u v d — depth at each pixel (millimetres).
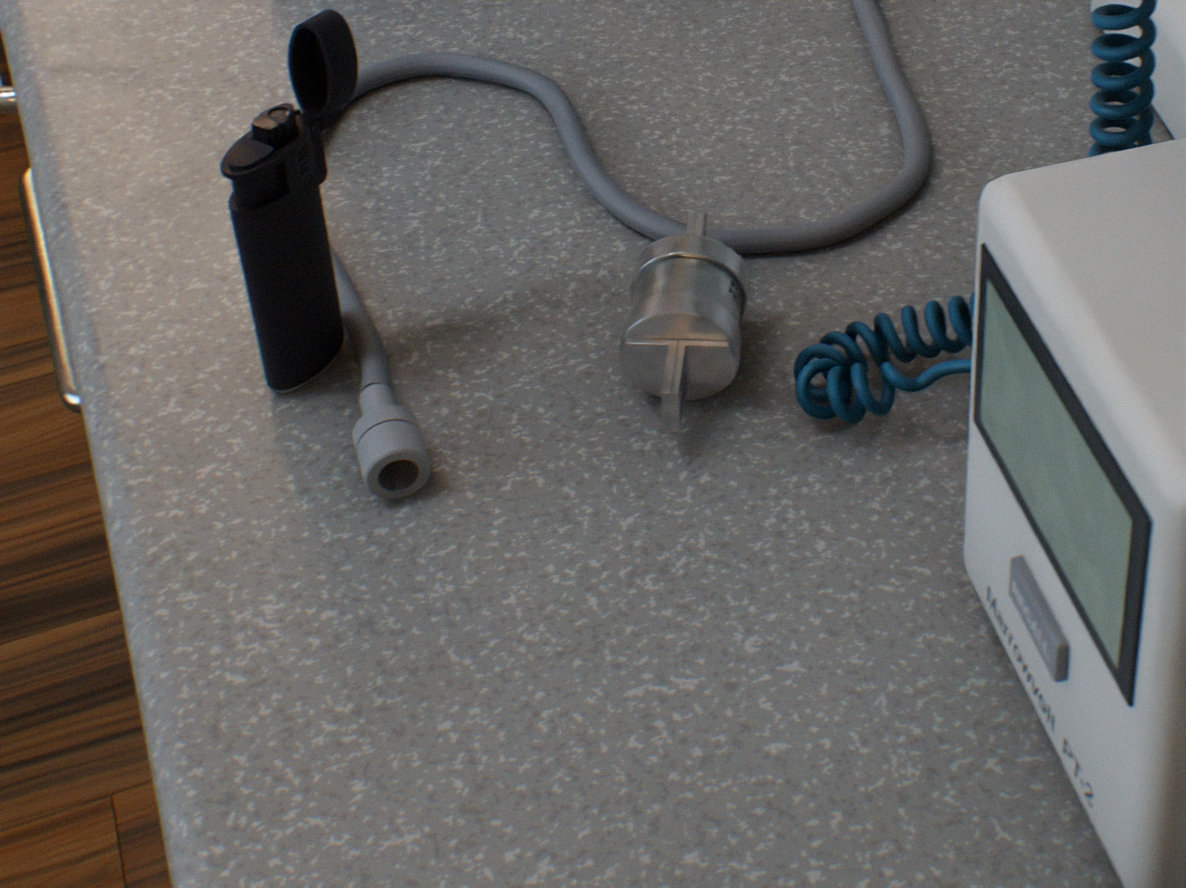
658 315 533
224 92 656
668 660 487
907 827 453
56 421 1839
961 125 636
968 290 580
